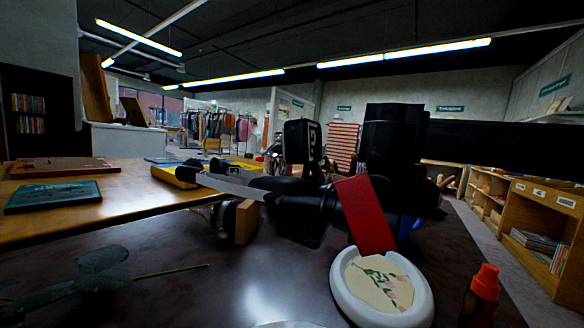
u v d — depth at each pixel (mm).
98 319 206
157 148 1968
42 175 577
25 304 180
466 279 345
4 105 1197
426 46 3170
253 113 8525
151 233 374
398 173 199
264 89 8067
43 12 1370
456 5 3016
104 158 848
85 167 677
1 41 1258
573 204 1298
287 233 199
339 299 256
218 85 10064
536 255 1702
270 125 4695
